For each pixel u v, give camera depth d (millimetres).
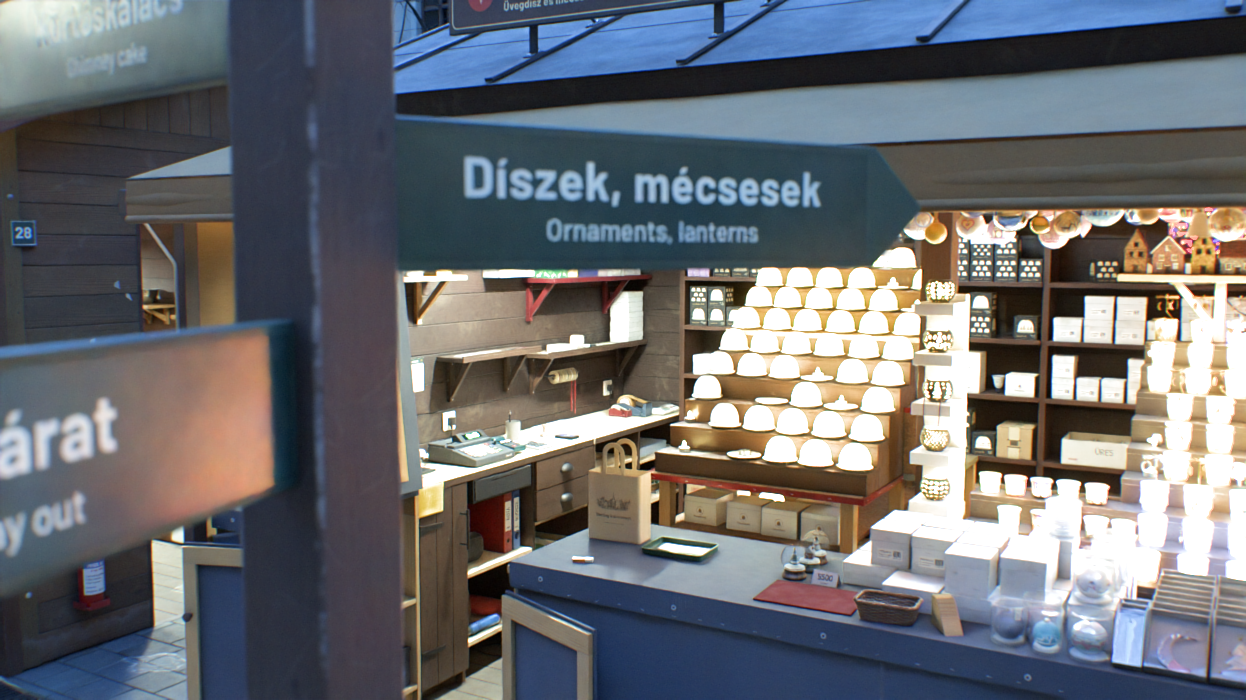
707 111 3092
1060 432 5234
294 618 724
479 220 790
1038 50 2841
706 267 892
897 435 3735
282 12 687
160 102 5141
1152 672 2399
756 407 3799
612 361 6346
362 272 726
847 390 3832
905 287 4210
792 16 3720
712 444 3857
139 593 5168
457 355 5043
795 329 4170
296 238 696
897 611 2688
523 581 3231
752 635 2872
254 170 711
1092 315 4902
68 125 4751
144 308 7217
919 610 2800
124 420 554
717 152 888
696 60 3379
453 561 4447
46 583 4764
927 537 2911
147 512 572
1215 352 3649
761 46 3371
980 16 3129
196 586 3753
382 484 753
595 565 3210
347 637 730
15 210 4555
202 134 5352
